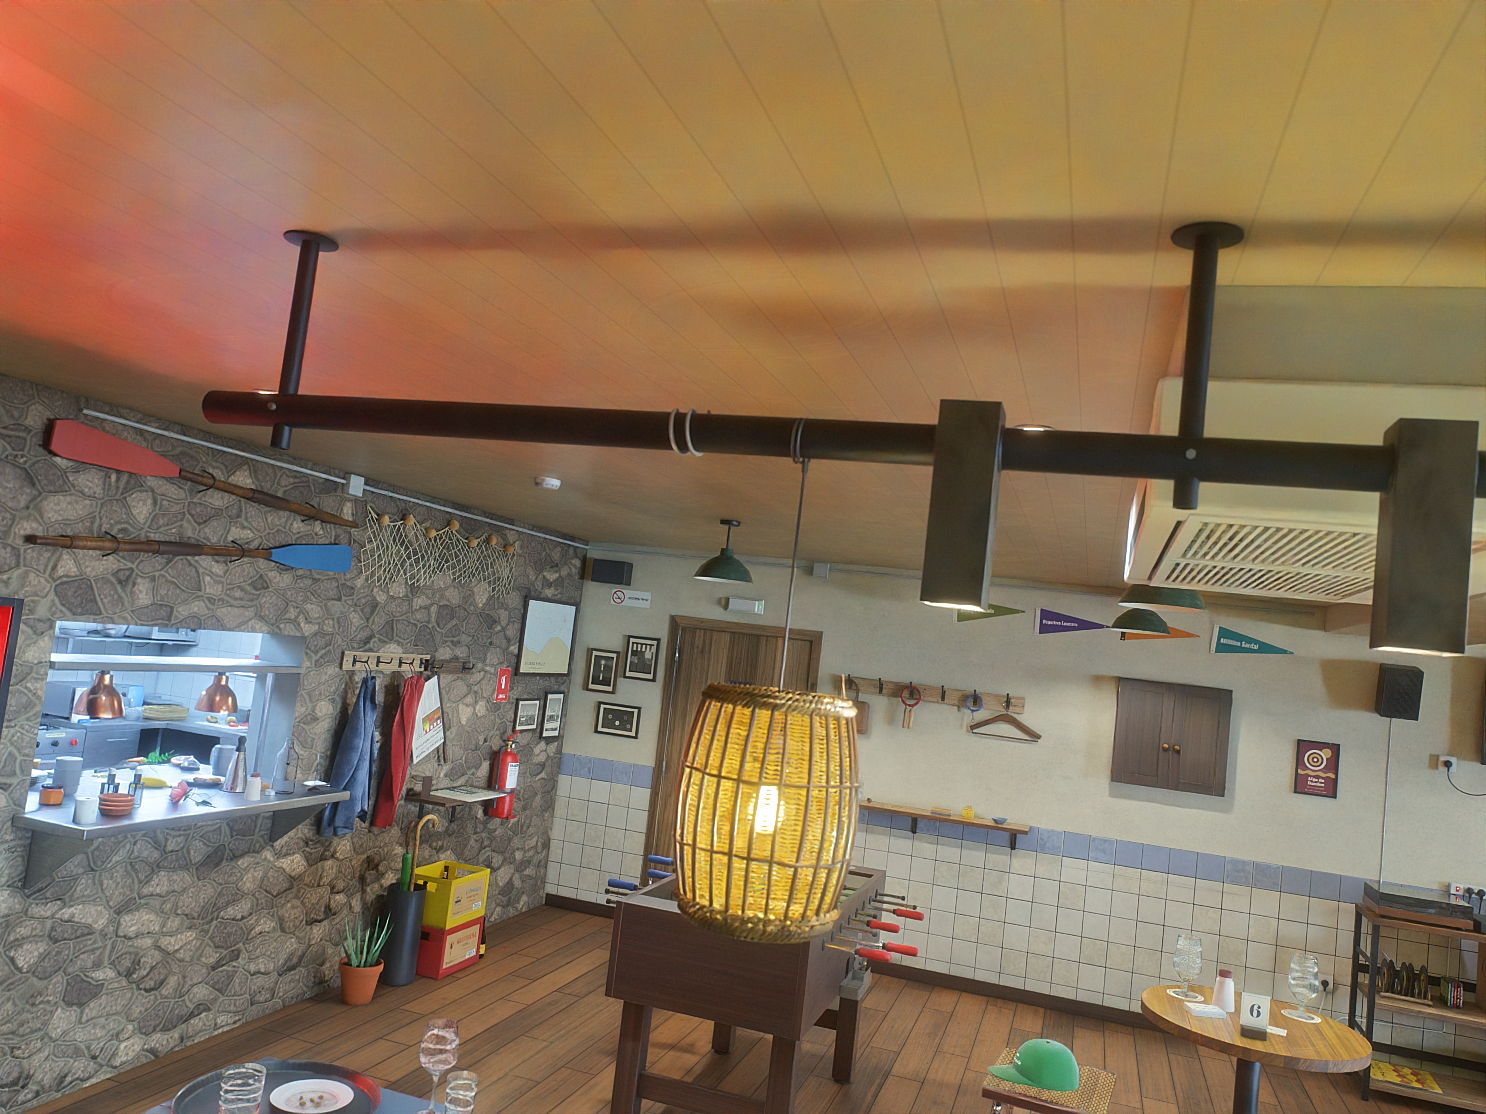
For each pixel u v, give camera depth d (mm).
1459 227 1339
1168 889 6441
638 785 7508
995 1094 3166
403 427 1765
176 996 4552
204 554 4415
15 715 3765
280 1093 2287
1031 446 1453
